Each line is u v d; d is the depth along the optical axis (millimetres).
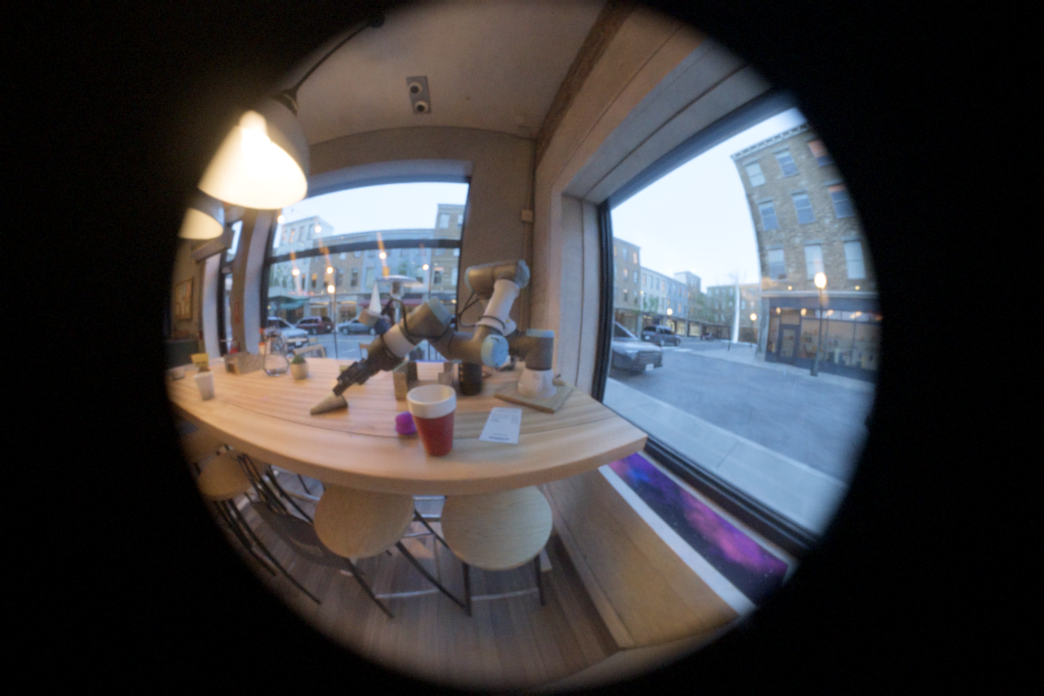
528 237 1430
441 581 315
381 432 293
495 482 239
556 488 916
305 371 434
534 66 491
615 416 428
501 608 308
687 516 269
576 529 634
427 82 528
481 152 1198
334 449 202
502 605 324
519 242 1416
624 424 385
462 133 1107
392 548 497
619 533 395
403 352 316
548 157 1040
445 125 1035
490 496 446
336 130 618
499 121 1064
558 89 689
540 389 535
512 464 267
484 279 440
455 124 1044
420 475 214
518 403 512
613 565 350
